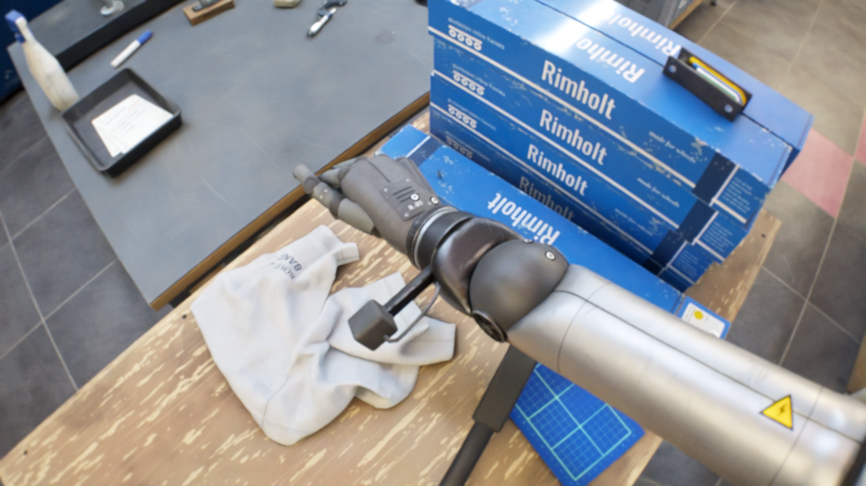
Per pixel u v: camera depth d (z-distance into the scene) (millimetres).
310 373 612
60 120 891
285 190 821
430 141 789
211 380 649
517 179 781
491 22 603
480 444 554
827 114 2083
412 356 652
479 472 581
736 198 493
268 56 1030
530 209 713
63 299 1575
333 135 889
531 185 764
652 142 539
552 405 623
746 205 488
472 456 550
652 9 1981
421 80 970
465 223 384
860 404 188
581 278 310
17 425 1303
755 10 2605
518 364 571
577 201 707
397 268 747
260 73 998
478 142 794
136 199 818
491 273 334
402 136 796
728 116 500
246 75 996
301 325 689
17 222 1774
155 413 619
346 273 744
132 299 1579
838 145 1961
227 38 1079
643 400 250
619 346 265
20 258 1673
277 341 677
